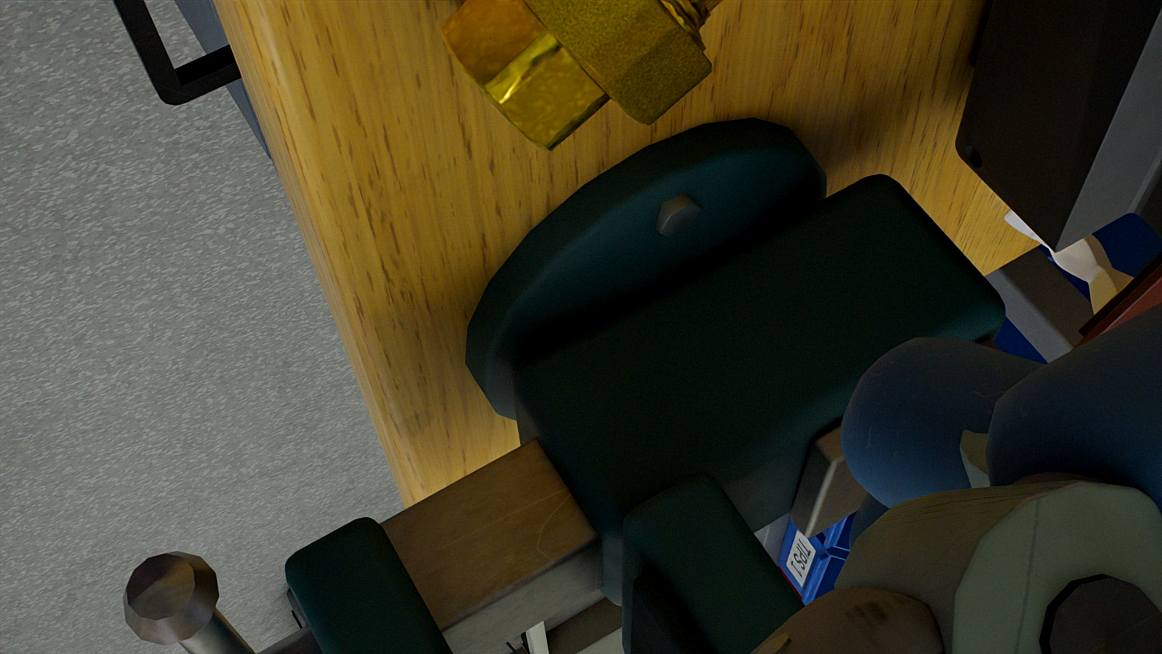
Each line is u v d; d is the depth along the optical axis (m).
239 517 2.359
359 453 2.412
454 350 0.383
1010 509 0.057
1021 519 0.057
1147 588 0.057
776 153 0.365
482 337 0.371
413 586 0.305
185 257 1.728
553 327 0.365
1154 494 0.058
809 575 1.204
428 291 0.351
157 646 2.593
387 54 0.272
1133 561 0.057
